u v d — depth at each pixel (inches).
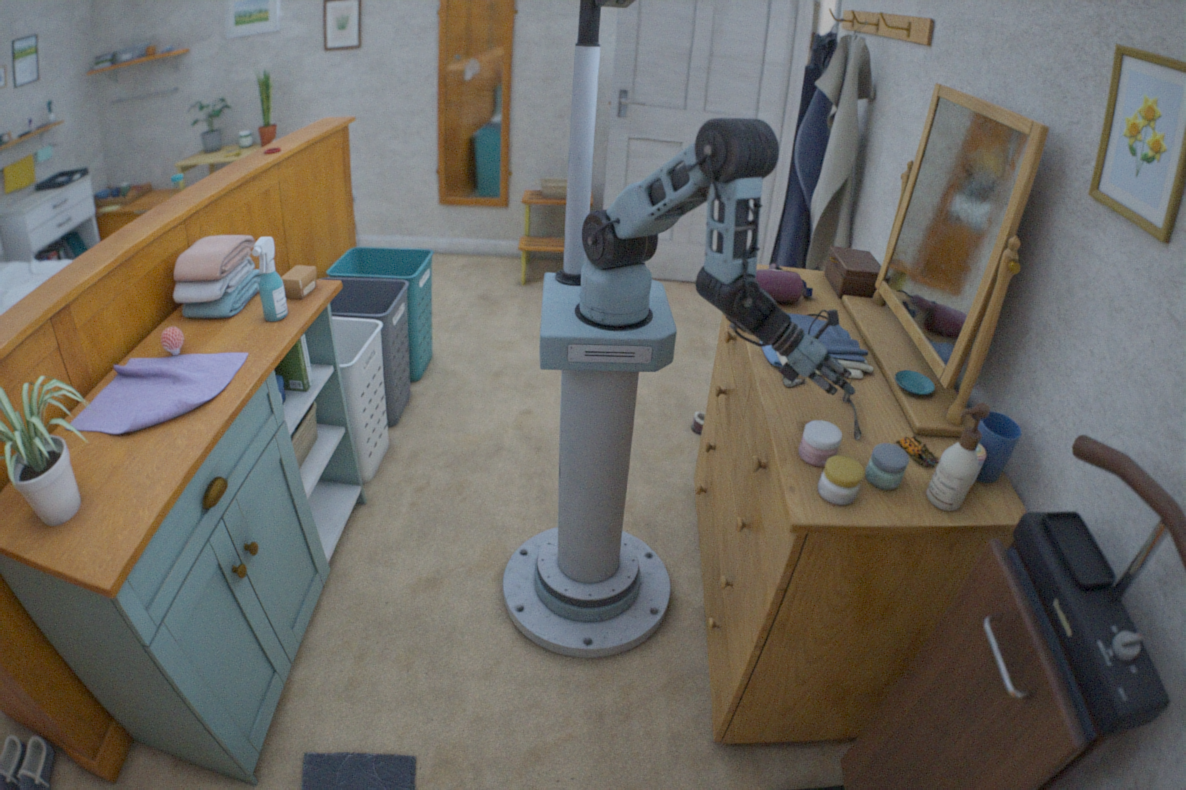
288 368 63.92
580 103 50.49
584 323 52.64
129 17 116.75
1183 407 25.47
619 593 67.32
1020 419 42.62
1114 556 29.88
